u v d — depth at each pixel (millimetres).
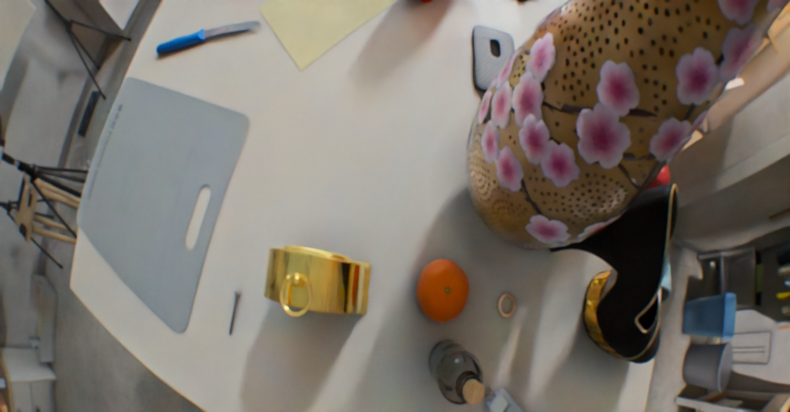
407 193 307
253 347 272
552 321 273
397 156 317
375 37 355
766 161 282
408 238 297
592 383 252
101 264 288
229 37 364
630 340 202
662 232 124
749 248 631
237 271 290
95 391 908
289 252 194
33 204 630
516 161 160
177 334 272
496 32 350
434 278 253
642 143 90
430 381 264
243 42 360
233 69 350
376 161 316
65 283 1045
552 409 249
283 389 262
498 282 285
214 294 284
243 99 338
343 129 325
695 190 680
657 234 128
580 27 101
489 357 268
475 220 300
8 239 693
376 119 327
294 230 300
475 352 269
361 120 327
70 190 789
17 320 713
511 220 192
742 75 752
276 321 278
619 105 91
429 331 276
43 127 978
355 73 342
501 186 183
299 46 353
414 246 295
